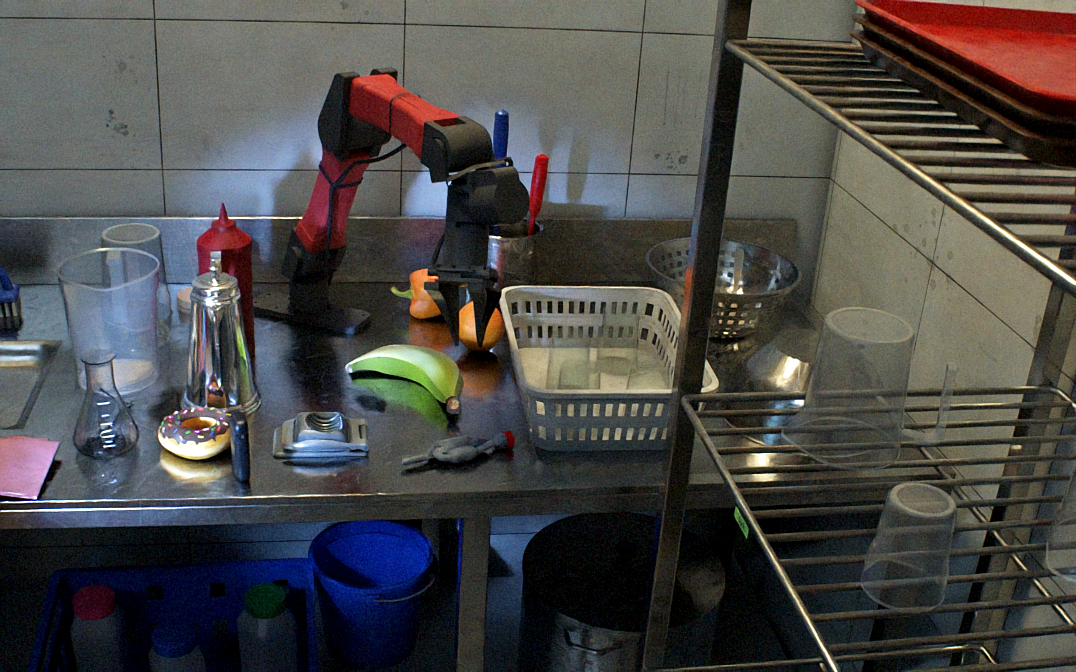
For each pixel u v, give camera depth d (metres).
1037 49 1.073
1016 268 1.573
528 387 1.561
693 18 2.010
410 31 1.943
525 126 2.043
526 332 1.888
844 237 2.118
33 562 2.247
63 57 1.868
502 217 1.471
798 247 2.227
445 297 1.535
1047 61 1.020
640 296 1.898
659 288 1.965
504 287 1.957
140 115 1.928
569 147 2.072
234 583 2.075
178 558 2.295
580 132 2.064
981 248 1.661
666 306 1.863
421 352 1.754
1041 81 0.934
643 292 1.896
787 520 2.397
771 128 2.117
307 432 1.551
